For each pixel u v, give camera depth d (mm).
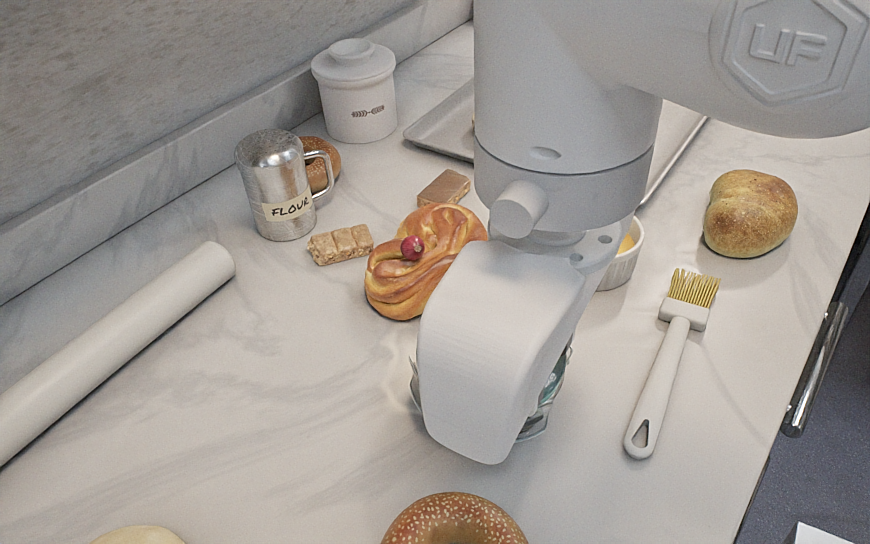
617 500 476
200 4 763
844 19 156
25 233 665
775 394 537
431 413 281
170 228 757
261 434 536
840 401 1581
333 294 657
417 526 435
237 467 514
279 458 518
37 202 692
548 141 242
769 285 631
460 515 441
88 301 670
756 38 169
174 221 767
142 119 757
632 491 481
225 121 818
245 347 609
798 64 167
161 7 726
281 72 900
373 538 465
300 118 921
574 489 484
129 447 534
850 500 1393
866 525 1351
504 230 259
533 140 244
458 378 261
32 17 622
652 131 255
